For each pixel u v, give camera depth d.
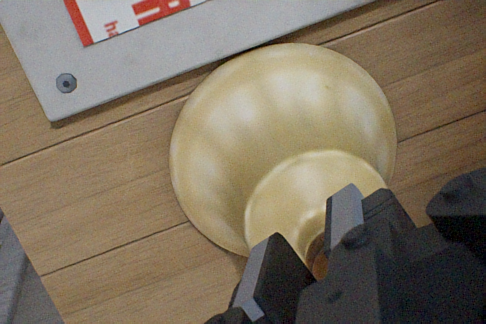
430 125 0.252
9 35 0.214
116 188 0.245
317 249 0.177
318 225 0.184
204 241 0.258
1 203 0.241
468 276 0.103
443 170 0.260
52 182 0.241
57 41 0.217
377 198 0.146
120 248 0.254
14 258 0.930
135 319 0.267
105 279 0.258
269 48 0.230
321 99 0.220
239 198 0.205
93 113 0.233
